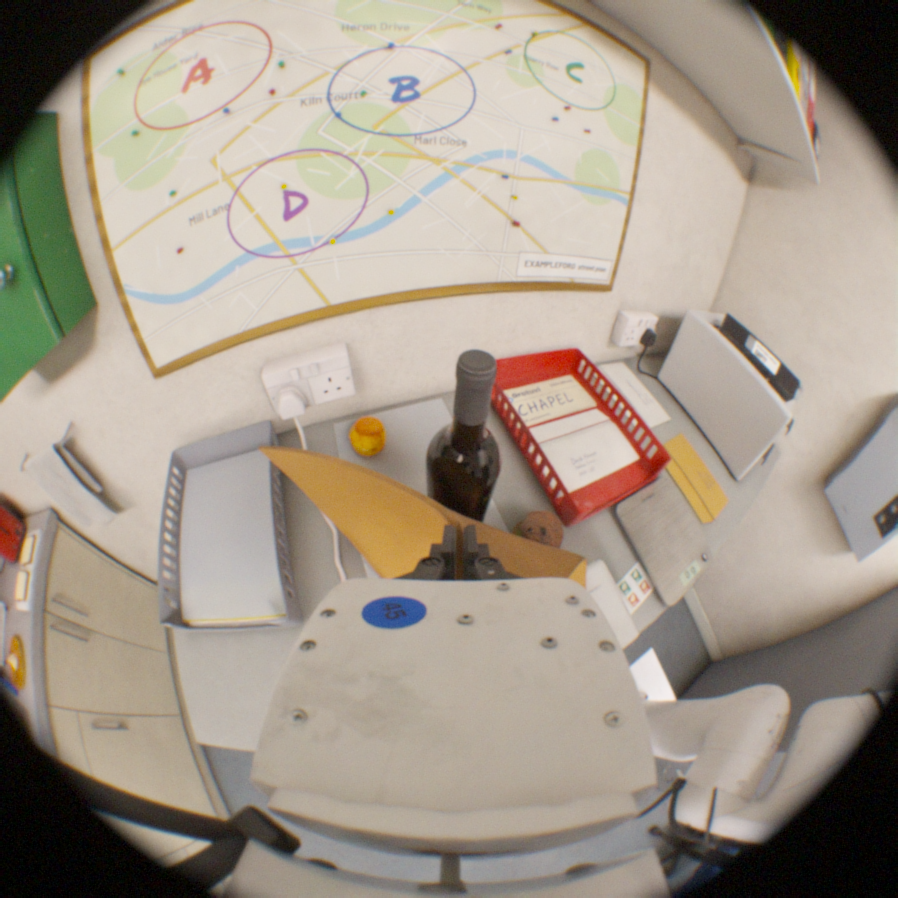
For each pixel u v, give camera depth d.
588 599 0.087
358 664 0.058
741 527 0.773
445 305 0.503
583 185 0.365
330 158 0.247
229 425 0.496
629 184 0.368
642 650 0.935
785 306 0.443
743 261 0.547
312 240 0.327
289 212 0.283
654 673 0.319
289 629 0.328
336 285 0.392
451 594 0.097
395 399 0.619
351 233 0.342
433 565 0.139
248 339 0.389
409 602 0.091
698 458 0.551
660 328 0.758
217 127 0.138
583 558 0.294
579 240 0.454
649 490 0.483
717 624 0.819
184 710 0.505
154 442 0.423
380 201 0.321
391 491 0.287
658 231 0.485
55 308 0.100
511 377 0.672
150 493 0.497
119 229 0.147
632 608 0.357
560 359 0.686
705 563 0.372
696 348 0.567
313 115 0.188
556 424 0.591
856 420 0.232
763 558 0.631
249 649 0.290
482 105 0.234
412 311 0.490
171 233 0.209
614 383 0.705
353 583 0.105
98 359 0.246
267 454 0.326
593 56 0.148
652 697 0.279
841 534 0.265
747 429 0.455
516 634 0.071
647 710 0.222
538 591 0.097
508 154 0.306
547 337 0.638
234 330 0.366
